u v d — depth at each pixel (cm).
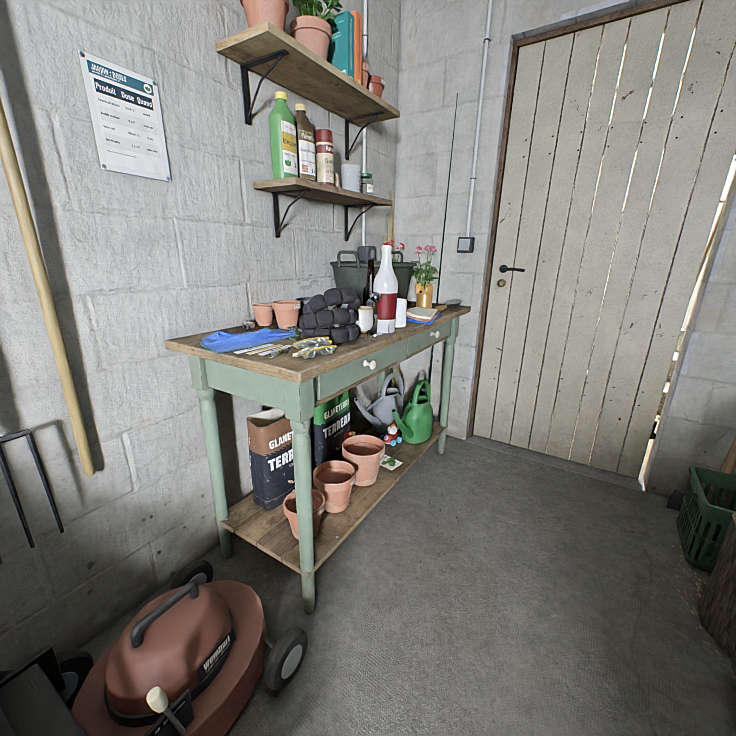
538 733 90.4
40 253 81.3
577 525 157.7
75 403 92.5
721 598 110.3
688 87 144.8
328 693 97.4
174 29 100.0
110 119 90.9
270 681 92.9
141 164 98.1
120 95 91.8
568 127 167.1
